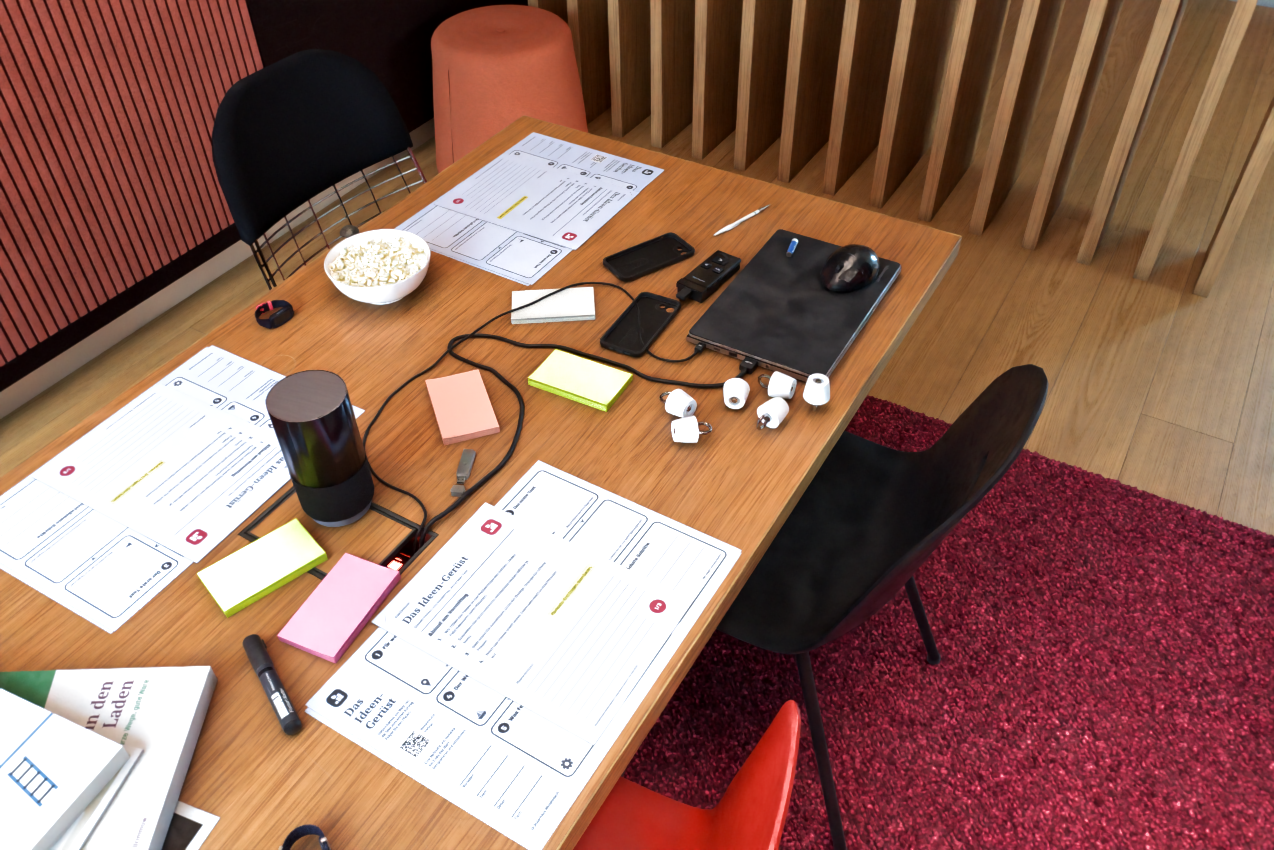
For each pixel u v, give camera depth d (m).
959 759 1.806
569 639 1.124
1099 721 1.859
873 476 1.684
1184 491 2.292
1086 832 1.709
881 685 1.918
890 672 1.940
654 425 1.378
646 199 1.807
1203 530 2.190
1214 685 1.910
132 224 2.521
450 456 1.340
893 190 3.242
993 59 3.113
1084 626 2.014
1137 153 3.419
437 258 1.680
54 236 2.360
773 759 0.997
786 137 3.208
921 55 2.983
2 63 2.130
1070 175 3.167
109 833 0.943
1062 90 3.772
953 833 1.712
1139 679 1.919
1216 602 2.049
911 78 2.975
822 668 1.952
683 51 3.387
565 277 1.635
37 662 1.114
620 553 1.214
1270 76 3.834
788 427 1.371
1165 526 2.195
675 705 1.890
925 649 1.975
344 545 1.230
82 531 1.251
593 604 1.159
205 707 1.060
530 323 1.547
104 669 1.075
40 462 1.342
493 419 1.376
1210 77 2.494
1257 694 1.894
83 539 1.242
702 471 1.313
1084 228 3.088
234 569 1.193
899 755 1.811
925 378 2.589
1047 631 2.003
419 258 1.586
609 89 3.673
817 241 1.664
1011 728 1.845
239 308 2.848
